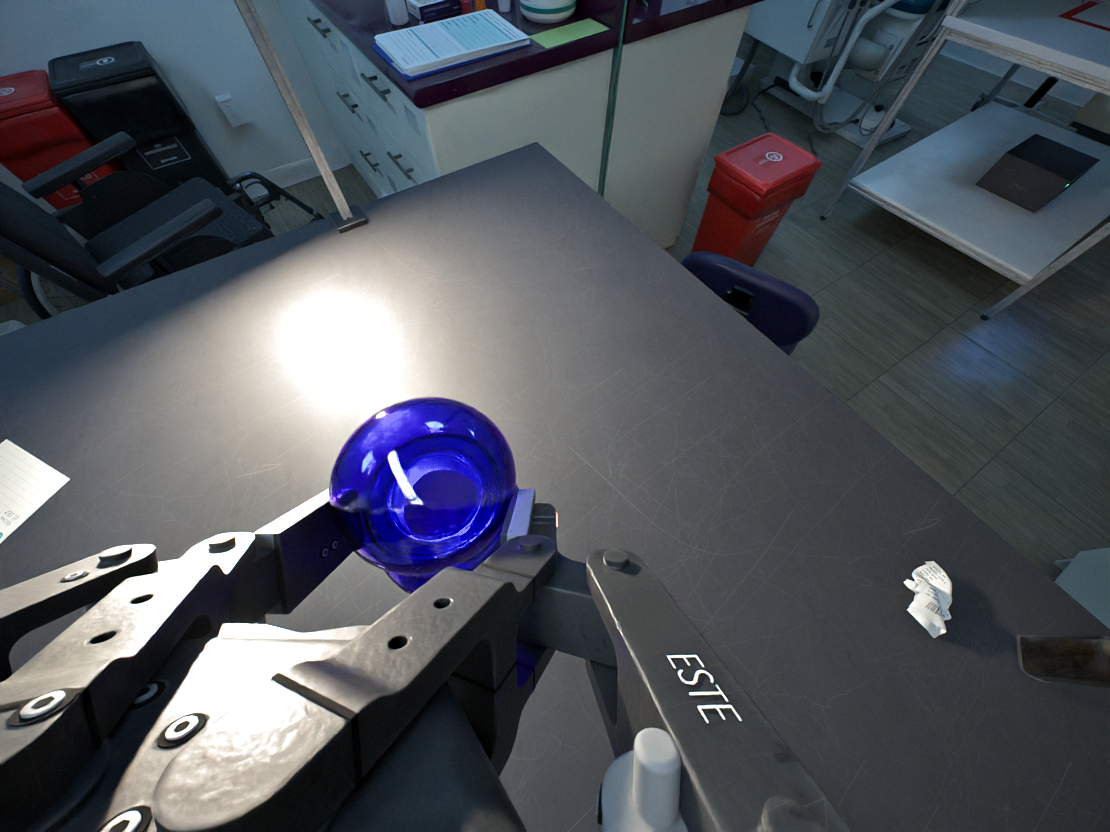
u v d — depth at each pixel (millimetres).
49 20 1506
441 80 933
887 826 385
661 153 1511
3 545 523
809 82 2608
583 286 737
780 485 549
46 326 705
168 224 1025
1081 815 387
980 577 490
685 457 571
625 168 1466
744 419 599
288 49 1910
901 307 1805
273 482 560
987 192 1836
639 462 568
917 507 533
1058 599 477
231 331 694
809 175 1518
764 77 2802
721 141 2479
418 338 682
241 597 89
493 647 63
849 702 432
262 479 562
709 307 708
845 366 1653
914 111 2625
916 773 403
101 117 1545
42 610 70
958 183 1871
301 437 594
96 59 1538
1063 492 1387
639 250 782
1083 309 1787
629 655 57
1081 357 1661
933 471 1429
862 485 548
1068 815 387
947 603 470
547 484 554
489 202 861
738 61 2742
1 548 521
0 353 677
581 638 80
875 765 406
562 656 455
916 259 1954
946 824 385
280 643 61
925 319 1770
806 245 2012
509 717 70
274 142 2137
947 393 1585
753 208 1493
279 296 733
